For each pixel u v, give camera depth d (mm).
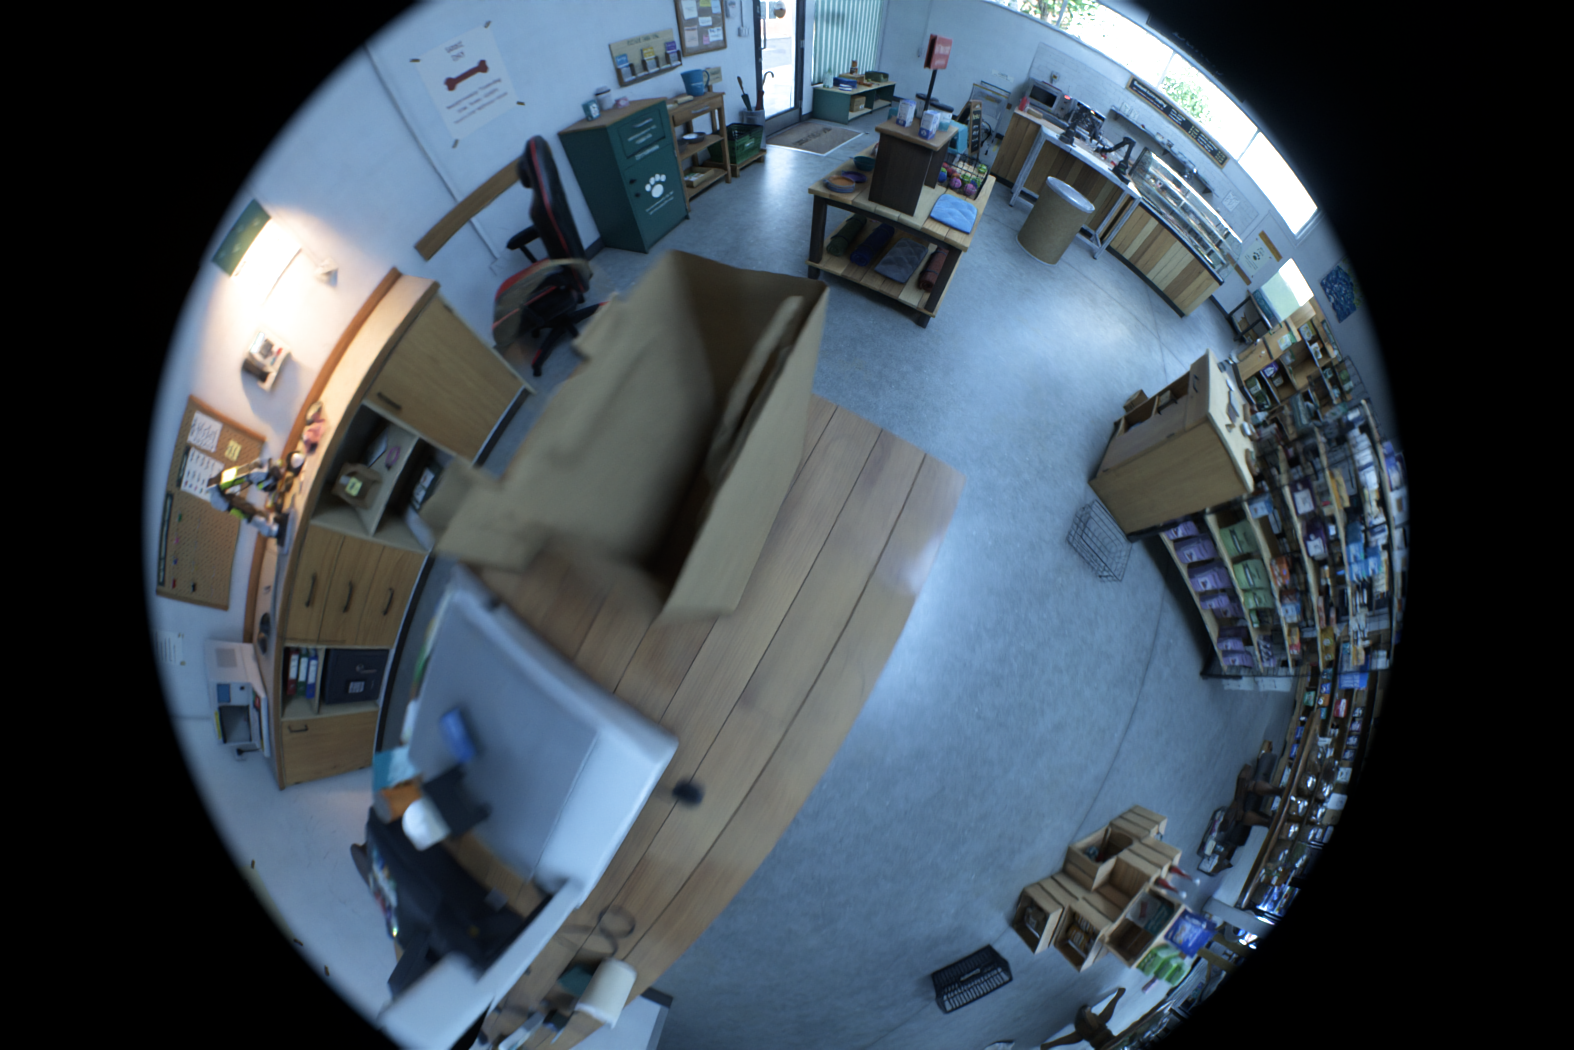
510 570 520
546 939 197
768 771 454
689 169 1937
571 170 1277
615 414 298
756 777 452
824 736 466
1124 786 1126
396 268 788
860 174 1231
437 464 1418
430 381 1013
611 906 385
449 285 1133
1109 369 1700
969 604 1396
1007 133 1675
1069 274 1923
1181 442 878
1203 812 927
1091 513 1477
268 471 406
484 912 303
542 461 230
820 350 1668
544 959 324
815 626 500
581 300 1772
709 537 210
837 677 484
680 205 1805
